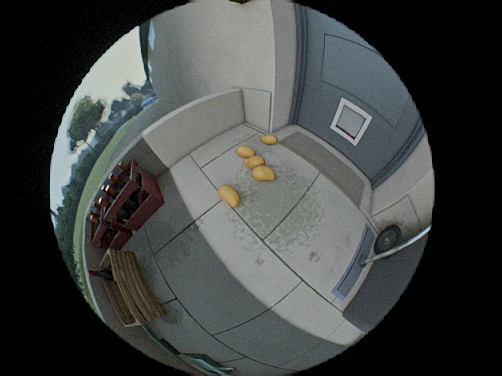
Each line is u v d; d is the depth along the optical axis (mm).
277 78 364
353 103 268
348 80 183
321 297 207
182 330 140
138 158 419
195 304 248
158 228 432
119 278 139
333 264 274
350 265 238
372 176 393
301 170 521
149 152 457
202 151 670
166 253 368
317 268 286
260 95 502
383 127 168
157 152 497
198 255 367
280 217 418
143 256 350
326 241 334
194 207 476
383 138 203
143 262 332
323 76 291
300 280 277
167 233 418
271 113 569
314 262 302
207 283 305
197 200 493
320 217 390
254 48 243
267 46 202
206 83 751
